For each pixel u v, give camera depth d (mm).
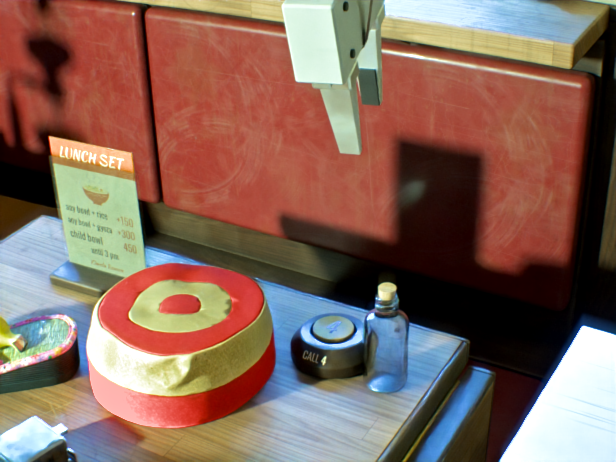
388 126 1282
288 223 1447
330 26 556
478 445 920
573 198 1194
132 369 790
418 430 830
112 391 812
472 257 1309
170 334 807
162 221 1635
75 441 793
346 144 659
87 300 981
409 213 1329
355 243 1400
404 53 1222
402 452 804
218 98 1405
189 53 1394
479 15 1071
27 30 1542
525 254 1264
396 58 1229
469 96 1202
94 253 1002
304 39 569
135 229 957
